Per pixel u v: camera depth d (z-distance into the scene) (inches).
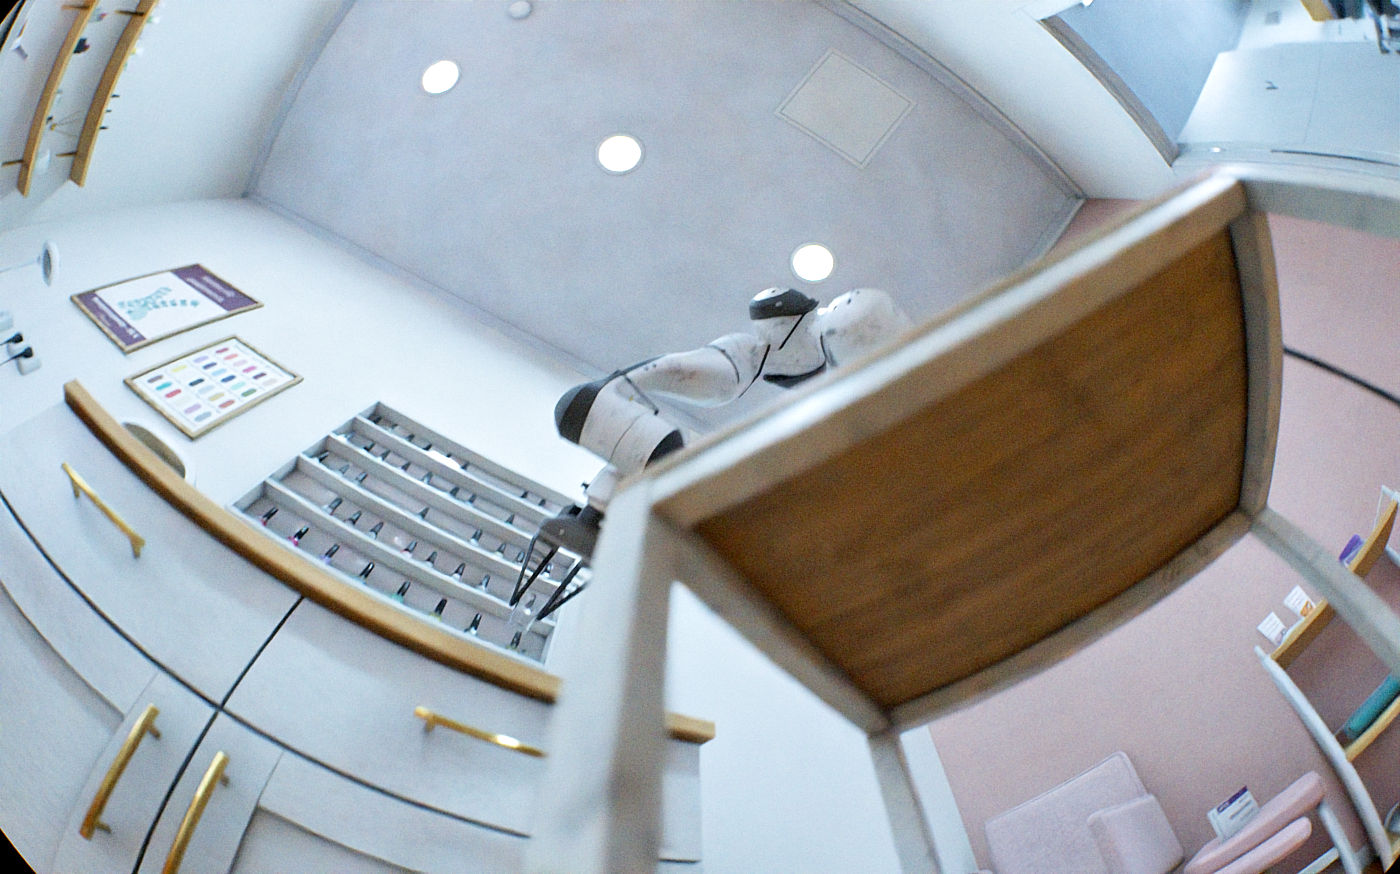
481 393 66.33
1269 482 10.04
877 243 84.40
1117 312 8.47
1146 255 6.92
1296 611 19.35
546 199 79.05
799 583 11.58
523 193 78.22
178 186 49.25
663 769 4.66
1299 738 12.94
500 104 69.69
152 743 5.91
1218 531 11.65
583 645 6.16
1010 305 7.73
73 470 8.77
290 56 52.28
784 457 8.74
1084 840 22.75
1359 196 2.70
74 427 10.54
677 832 15.04
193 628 10.52
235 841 5.41
